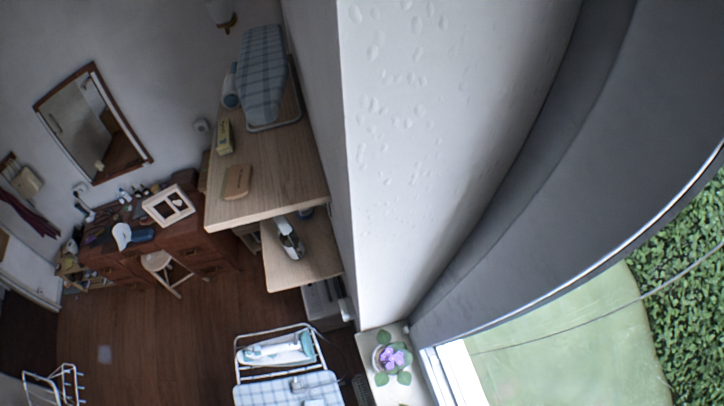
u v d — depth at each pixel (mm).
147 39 803
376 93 121
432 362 603
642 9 51
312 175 446
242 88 413
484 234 282
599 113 102
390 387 643
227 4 748
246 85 418
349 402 1311
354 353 1511
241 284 1800
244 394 683
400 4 88
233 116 567
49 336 1189
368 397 810
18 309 1197
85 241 1123
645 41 58
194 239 1293
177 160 1363
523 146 193
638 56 66
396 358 586
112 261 1200
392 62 109
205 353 1460
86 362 1184
